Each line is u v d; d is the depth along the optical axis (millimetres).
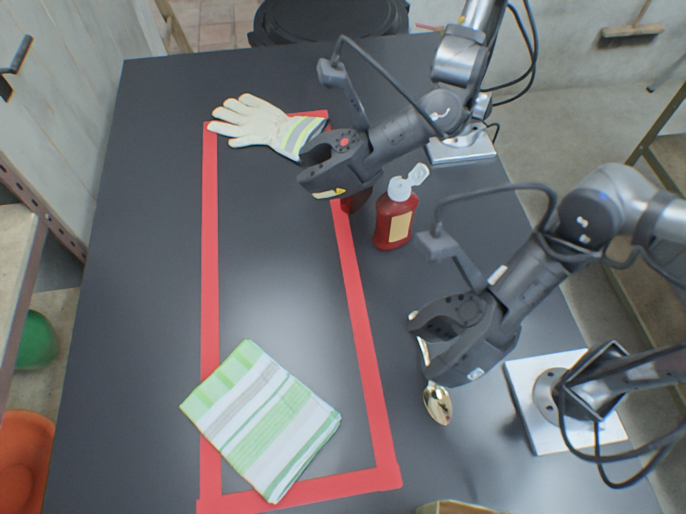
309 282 892
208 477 702
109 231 958
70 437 733
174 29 2440
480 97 972
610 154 2196
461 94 643
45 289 1466
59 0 1154
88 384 780
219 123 1118
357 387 780
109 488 693
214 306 863
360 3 1577
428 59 1290
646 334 1554
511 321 539
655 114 2358
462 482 700
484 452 724
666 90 2467
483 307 534
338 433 739
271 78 1240
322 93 1206
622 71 2421
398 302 869
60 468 708
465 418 753
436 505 526
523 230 963
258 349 797
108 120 1387
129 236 951
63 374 1093
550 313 858
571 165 2154
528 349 818
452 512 618
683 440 1481
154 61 1281
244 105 1159
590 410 617
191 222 971
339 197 745
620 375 584
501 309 544
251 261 918
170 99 1191
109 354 810
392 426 745
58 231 987
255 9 2888
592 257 482
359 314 855
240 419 734
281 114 1123
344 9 1555
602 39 2174
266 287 886
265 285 888
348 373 793
